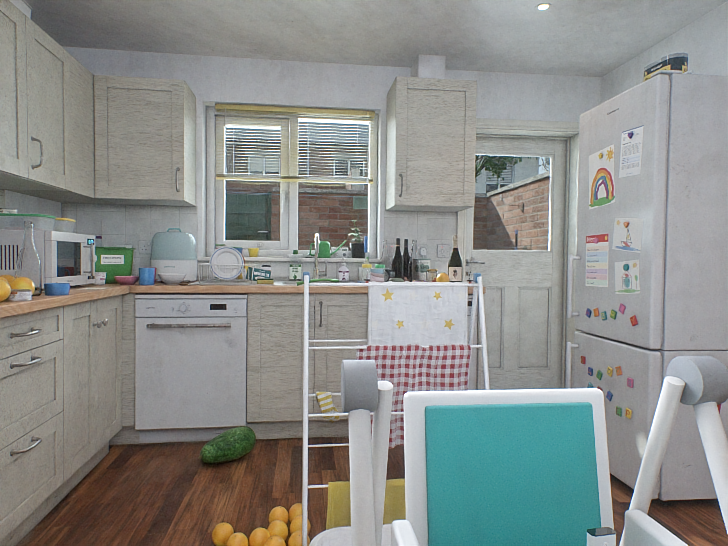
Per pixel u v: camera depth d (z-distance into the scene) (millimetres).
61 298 1944
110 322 2564
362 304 2897
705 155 2131
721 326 2162
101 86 2934
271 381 2856
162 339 2749
